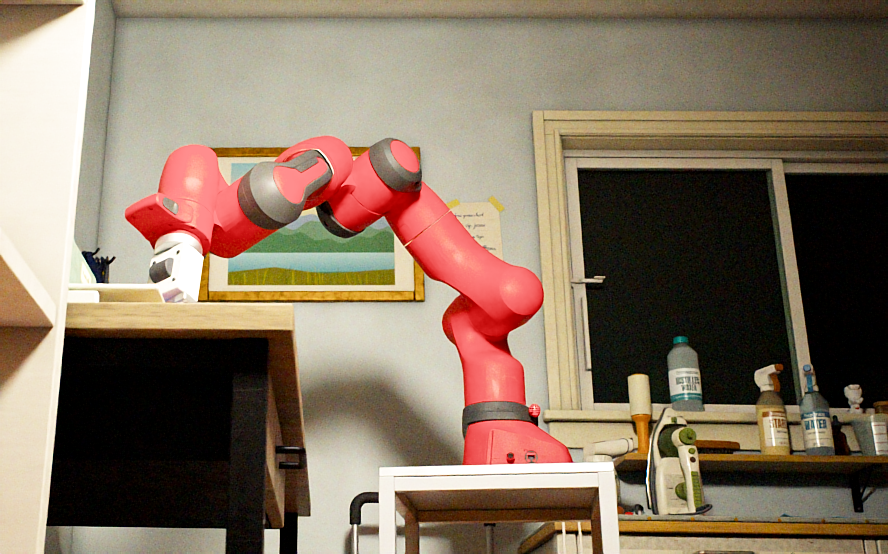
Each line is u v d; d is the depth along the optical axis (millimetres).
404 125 3131
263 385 1064
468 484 1748
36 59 1119
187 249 1509
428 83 3174
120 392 1132
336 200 1935
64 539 2688
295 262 2990
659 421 2552
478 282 1949
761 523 2258
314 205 1825
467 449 1922
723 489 2769
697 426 2811
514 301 1908
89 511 1442
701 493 2391
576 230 3091
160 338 1088
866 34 3190
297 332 2935
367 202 1920
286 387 1256
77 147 1091
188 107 3169
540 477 1727
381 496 1771
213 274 2985
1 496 972
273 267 2987
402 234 2003
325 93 3172
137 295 1185
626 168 3157
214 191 1596
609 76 3166
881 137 3079
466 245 1980
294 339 1113
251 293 2954
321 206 1960
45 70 1114
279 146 3120
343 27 3243
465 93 3160
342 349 2917
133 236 3040
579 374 2954
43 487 975
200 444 1112
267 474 1181
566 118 3105
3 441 989
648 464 2530
